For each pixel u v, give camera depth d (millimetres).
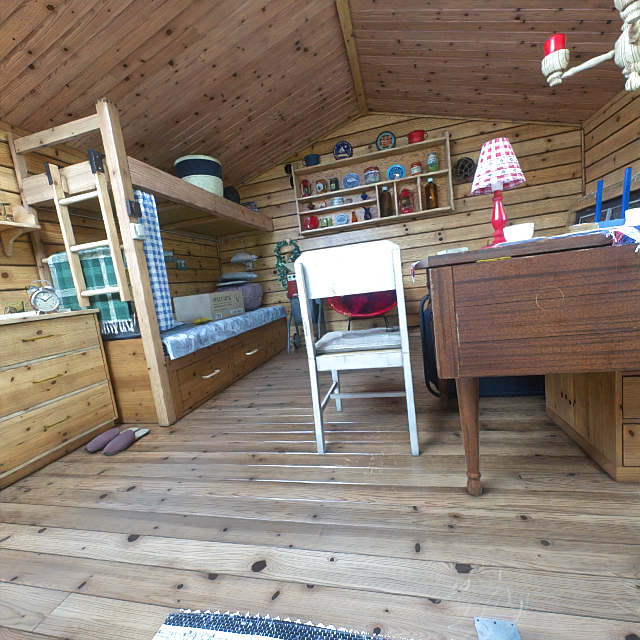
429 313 1671
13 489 1341
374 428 1480
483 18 1896
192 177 2481
